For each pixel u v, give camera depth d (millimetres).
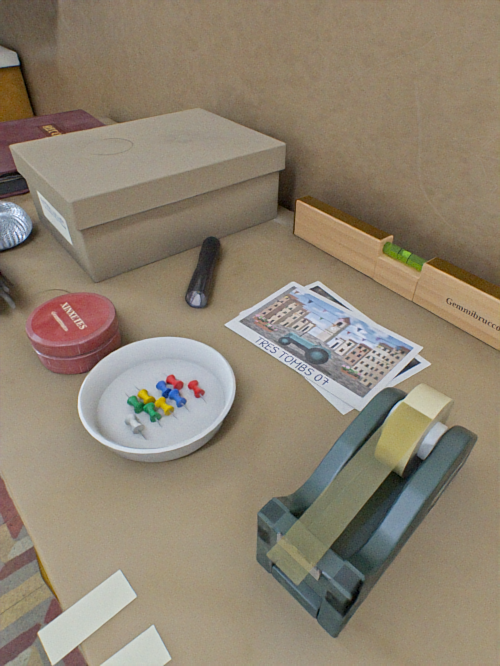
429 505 267
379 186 495
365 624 240
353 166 510
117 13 755
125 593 251
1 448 323
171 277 487
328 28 462
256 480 304
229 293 465
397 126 448
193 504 291
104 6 778
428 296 436
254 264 507
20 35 1144
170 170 467
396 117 445
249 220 564
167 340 378
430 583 256
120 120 911
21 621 950
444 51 386
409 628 239
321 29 469
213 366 369
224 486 301
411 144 445
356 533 265
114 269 483
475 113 387
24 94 1257
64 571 260
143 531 278
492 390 365
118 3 741
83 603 248
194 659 229
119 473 308
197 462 315
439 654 230
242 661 228
